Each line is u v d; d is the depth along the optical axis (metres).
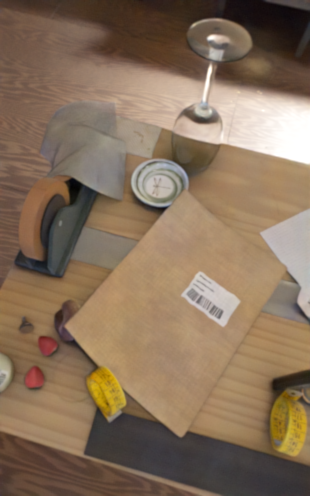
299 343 0.476
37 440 0.411
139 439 0.411
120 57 1.911
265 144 1.692
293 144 1.701
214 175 0.591
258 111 1.786
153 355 0.454
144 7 2.117
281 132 1.731
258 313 0.487
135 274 0.500
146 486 1.069
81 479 1.069
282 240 0.542
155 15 2.088
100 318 0.447
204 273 0.508
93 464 1.087
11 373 0.429
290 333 0.481
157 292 0.492
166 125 1.712
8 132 1.643
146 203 0.535
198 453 0.408
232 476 0.399
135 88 1.813
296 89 1.871
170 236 0.526
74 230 0.517
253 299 0.495
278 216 0.562
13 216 1.451
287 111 1.796
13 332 0.463
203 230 0.536
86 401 0.431
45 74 1.824
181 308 0.484
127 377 0.437
